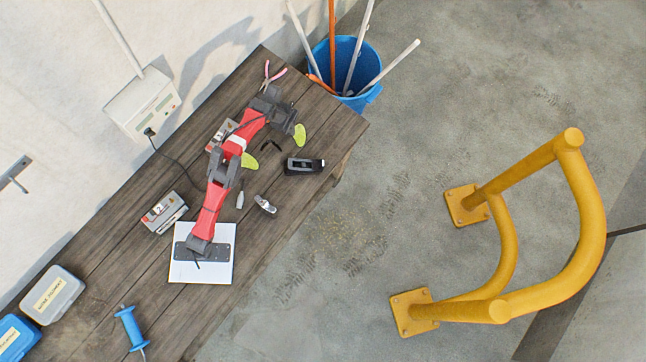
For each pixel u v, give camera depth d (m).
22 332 1.391
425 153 2.694
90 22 1.018
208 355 2.271
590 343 1.881
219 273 1.551
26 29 0.891
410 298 2.406
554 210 2.654
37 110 1.052
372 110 2.749
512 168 1.974
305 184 1.683
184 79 1.526
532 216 2.631
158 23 1.222
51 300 1.424
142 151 1.597
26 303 1.416
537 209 2.647
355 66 2.462
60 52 1.000
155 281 1.538
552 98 2.879
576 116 2.854
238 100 1.761
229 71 1.775
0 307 1.456
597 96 2.911
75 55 1.043
